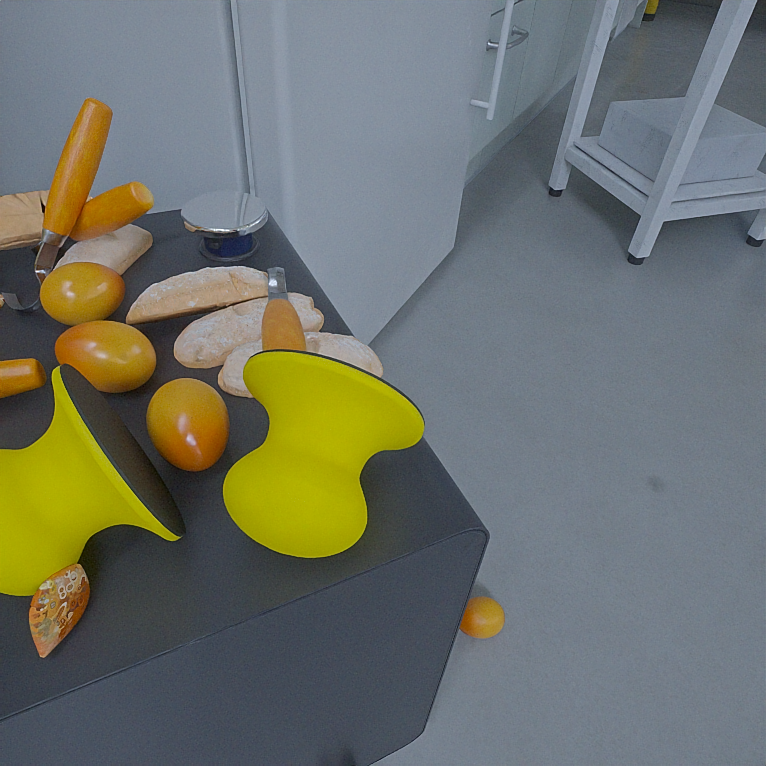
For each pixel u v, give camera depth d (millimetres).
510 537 777
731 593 735
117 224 419
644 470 875
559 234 1400
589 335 1113
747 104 2242
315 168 637
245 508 258
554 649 671
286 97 550
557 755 593
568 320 1145
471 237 1366
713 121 1301
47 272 427
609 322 1147
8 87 718
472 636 658
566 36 1717
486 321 1128
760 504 840
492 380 1004
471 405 956
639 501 832
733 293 1249
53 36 634
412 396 964
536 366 1037
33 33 645
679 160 1146
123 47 598
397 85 739
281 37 515
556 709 625
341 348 387
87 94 662
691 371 1050
